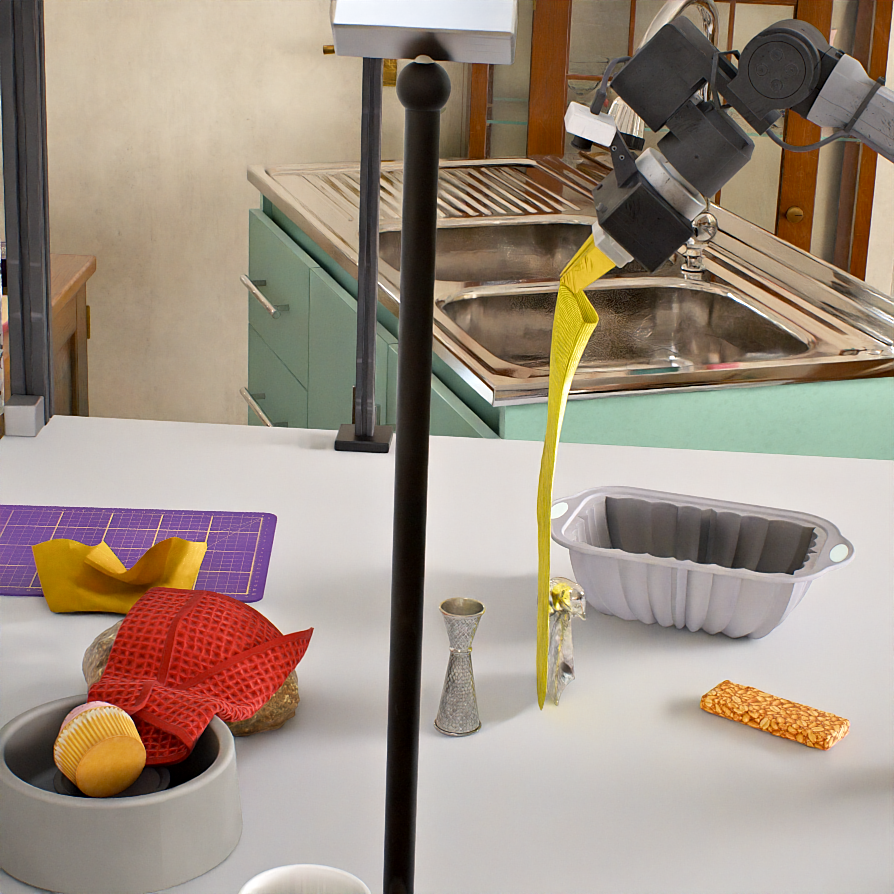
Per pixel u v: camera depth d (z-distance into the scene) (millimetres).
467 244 3237
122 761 1504
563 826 1583
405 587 1149
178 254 4100
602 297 2921
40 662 1812
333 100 3991
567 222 3274
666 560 1871
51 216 4082
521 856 1540
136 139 4027
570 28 3767
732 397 2556
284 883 1415
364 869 1515
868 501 2252
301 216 3190
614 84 1610
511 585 2006
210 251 4096
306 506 2179
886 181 4132
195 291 4123
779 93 1558
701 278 2948
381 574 2020
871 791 1651
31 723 1566
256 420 3573
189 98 3997
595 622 1933
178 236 4088
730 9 3736
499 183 3468
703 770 1674
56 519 2113
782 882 1519
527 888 1499
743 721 1747
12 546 2044
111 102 4004
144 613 1686
